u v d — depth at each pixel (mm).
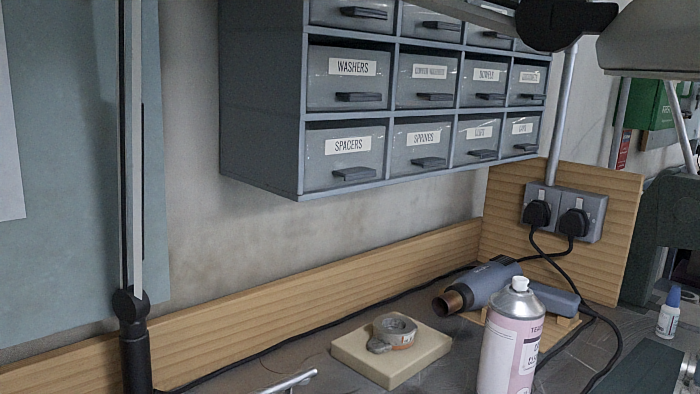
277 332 742
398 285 937
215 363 673
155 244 569
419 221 995
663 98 1580
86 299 527
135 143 477
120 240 518
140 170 486
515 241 1056
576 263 968
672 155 2393
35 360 513
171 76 574
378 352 694
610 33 247
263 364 699
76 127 482
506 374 570
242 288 718
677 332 852
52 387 525
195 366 651
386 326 748
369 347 700
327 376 681
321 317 804
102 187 512
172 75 574
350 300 847
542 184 967
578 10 273
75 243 506
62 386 533
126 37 495
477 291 842
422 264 979
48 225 484
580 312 908
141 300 529
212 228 660
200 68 596
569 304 825
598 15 269
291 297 746
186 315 624
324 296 798
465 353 755
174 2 556
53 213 485
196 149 617
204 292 674
